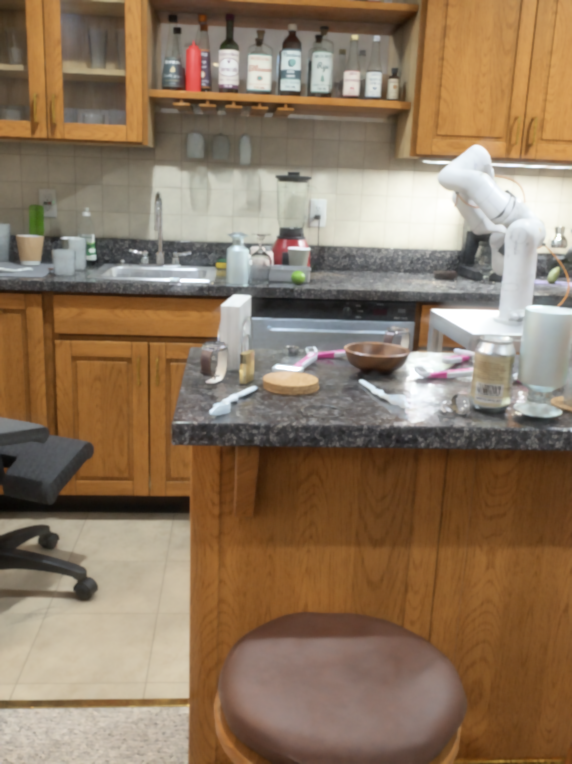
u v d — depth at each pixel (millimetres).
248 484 1320
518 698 1603
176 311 2721
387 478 1456
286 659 1034
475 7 2798
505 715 1611
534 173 3276
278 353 1669
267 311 2740
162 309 2716
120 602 2375
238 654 1047
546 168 3274
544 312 1208
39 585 2454
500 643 1566
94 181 3165
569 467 1475
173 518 2972
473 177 2352
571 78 2884
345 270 3302
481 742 1625
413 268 3334
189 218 3228
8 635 2184
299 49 2946
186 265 3253
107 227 3215
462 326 2294
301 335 2771
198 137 3148
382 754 886
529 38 2836
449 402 1264
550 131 2928
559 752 1645
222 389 1368
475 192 2357
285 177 3014
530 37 2835
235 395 1300
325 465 1441
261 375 1476
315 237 3283
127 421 2815
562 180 3291
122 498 2990
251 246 3263
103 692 1960
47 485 2303
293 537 1474
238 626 1515
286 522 1465
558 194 3306
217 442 1185
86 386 2771
